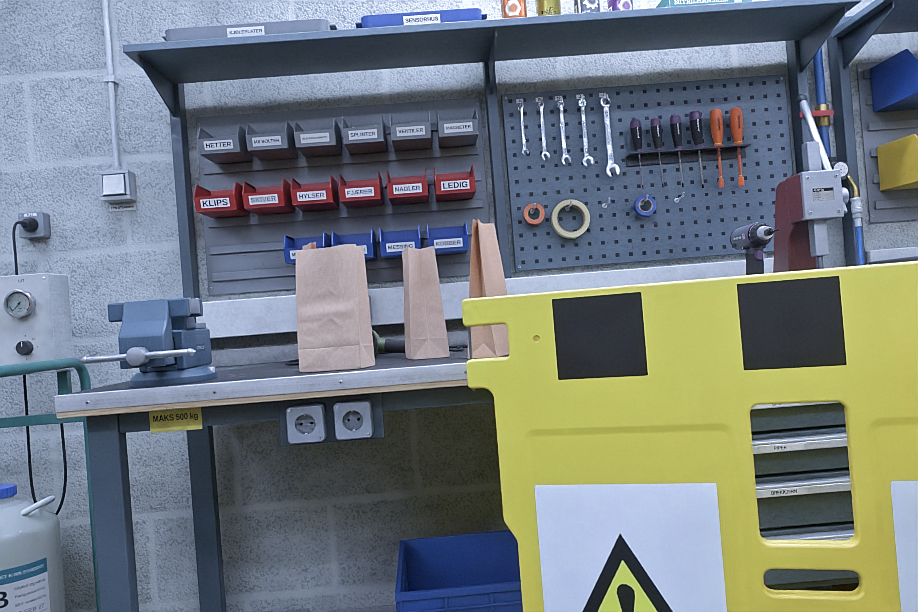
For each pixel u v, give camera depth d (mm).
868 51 2199
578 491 1192
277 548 2139
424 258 1708
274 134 1983
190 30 1858
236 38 1835
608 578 1180
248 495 2139
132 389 1431
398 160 2151
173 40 1859
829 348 1087
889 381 1066
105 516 1468
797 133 2156
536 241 2144
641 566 1166
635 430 1166
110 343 2135
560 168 2148
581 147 2150
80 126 2141
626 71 2181
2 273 2130
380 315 2079
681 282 1144
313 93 2158
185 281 2083
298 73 2079
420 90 2165
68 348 1902
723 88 2162
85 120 2141
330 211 2136
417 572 2011
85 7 2145
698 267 2103
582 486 1190
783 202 1866
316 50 1915
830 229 2189
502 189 2107
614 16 1858
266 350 2115
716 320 1130
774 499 1495
